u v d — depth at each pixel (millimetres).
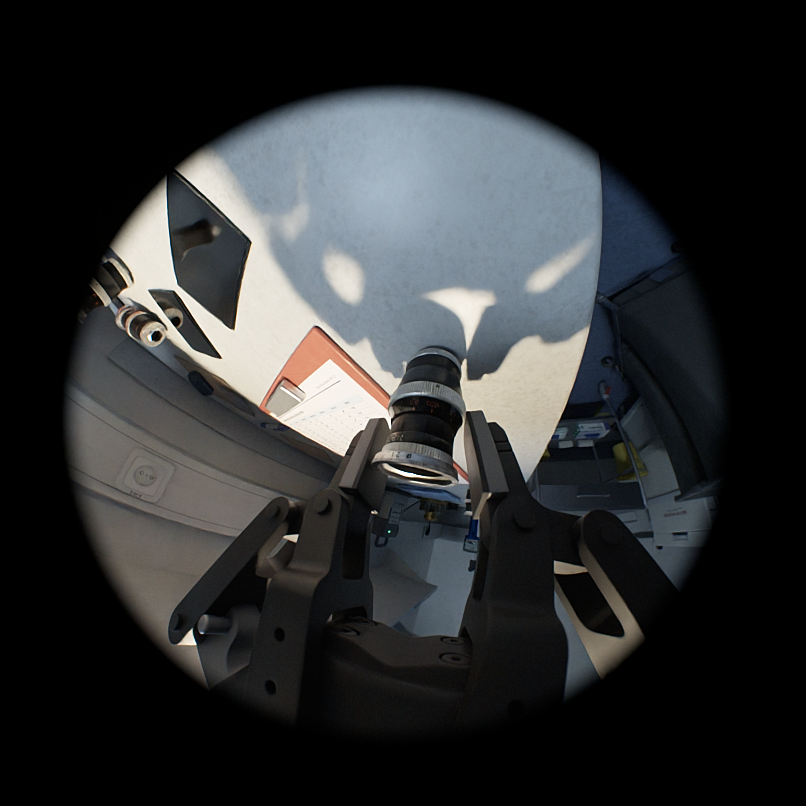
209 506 220
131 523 112
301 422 203
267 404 156
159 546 142
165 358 163
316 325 75
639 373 383
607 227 230
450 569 1081
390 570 670
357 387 107
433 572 1124
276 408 157
